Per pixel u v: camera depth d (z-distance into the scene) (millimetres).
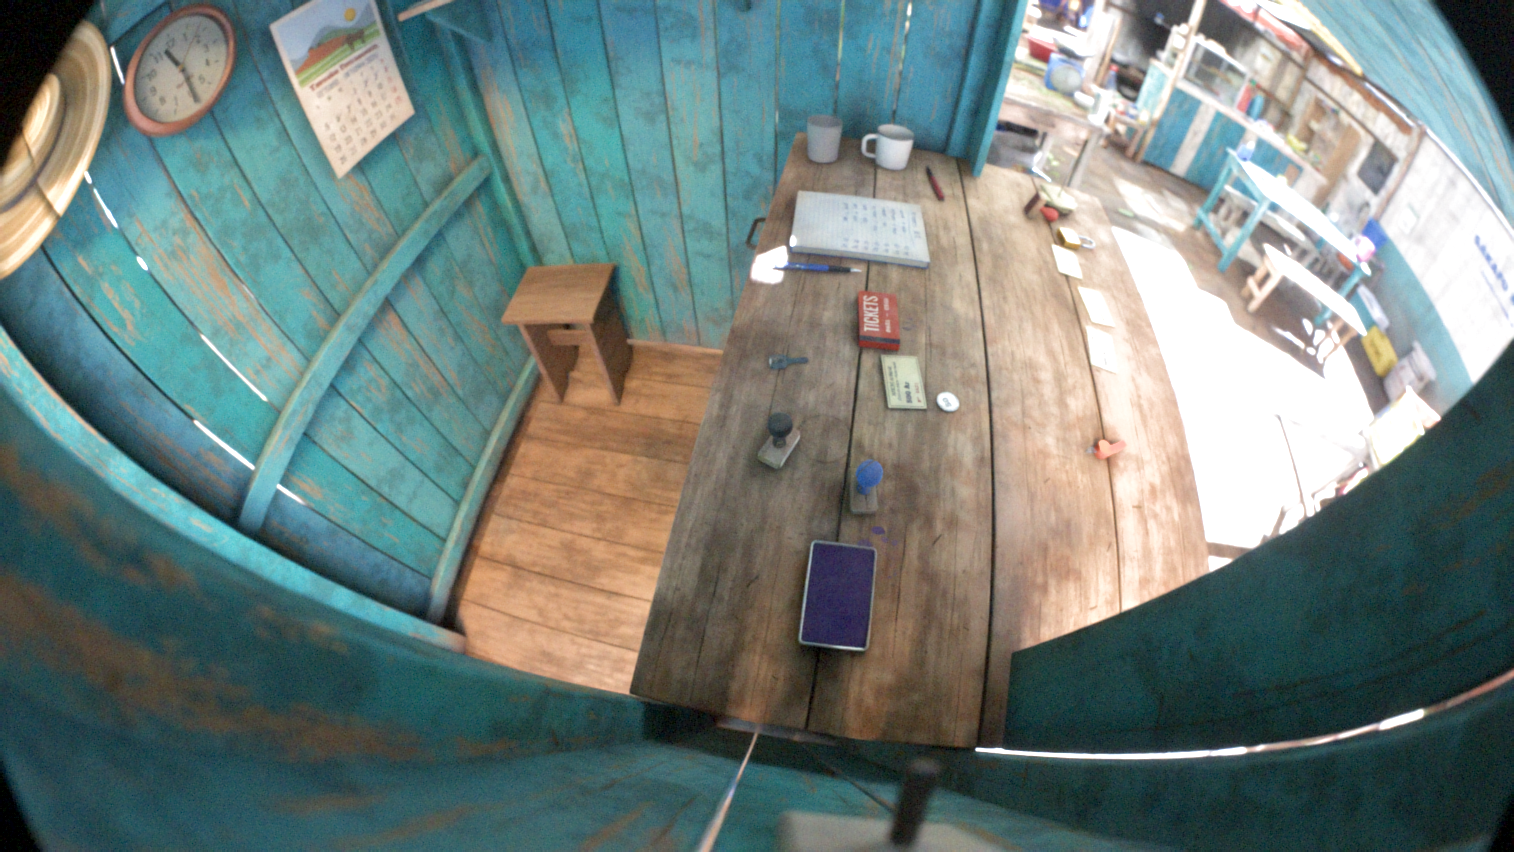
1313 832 65
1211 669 193
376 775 103
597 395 1752
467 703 174
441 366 1209
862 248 747
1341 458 1643
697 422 1696
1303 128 2360
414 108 801
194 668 55
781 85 911
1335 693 101
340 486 902
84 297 190
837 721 459
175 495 412
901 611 509
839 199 812
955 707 461
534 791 160
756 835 175
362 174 741
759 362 657
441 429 1259
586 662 1335
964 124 869
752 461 590
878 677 478
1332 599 119
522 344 1599
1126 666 276
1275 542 165
